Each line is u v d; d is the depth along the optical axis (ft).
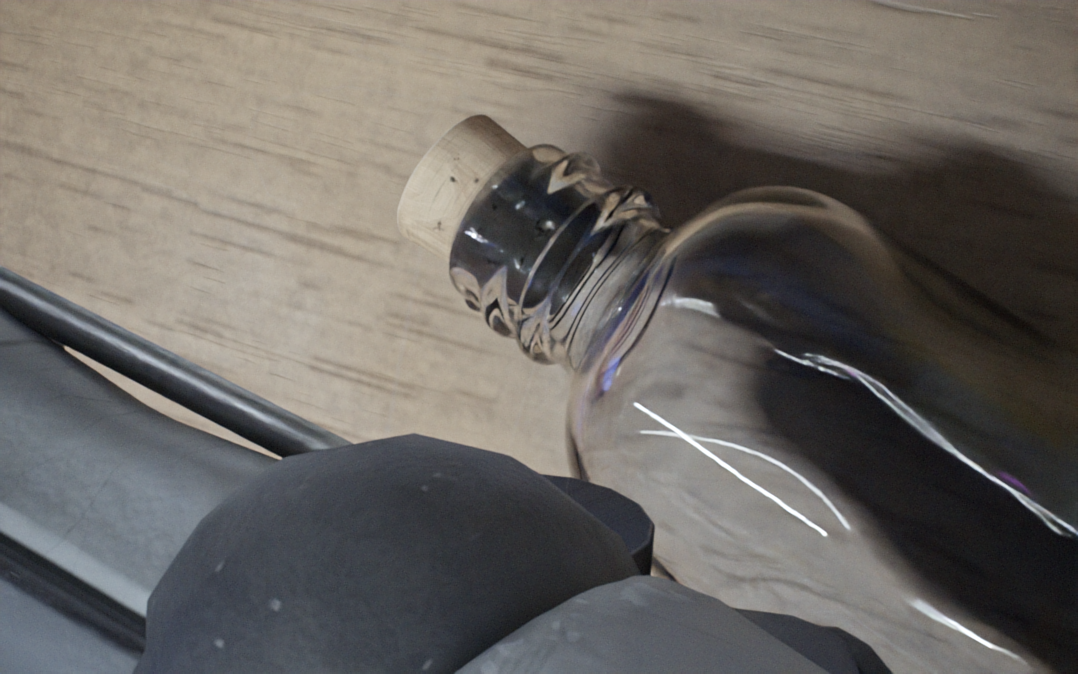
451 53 0.812
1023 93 0.712
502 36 0.801
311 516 0.265
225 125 0.862
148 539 0.282
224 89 0.861
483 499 0.269
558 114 0.793
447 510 0.265
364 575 0.257
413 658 0.252
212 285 0.870
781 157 0.753
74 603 0.275
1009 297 0.719
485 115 0.735
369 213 0.833
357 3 0.830
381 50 0.826
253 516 0.269
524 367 0.806
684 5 0.767
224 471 0.288
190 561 0.271
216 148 0.865
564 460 0.801
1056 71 0.706
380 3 0.825
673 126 0.772
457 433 0.821
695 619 0.259
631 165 0.780
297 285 0.851
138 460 0.292
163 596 0.271
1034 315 0.715
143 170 0.882
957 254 0.726
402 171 0.825
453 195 0.713
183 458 0.291
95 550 0.282
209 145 0.866
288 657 0.257
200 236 0.871
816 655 0.384
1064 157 0.707
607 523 0.421
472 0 0.806
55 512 0.288
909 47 0.729
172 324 0.880
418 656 0.252
